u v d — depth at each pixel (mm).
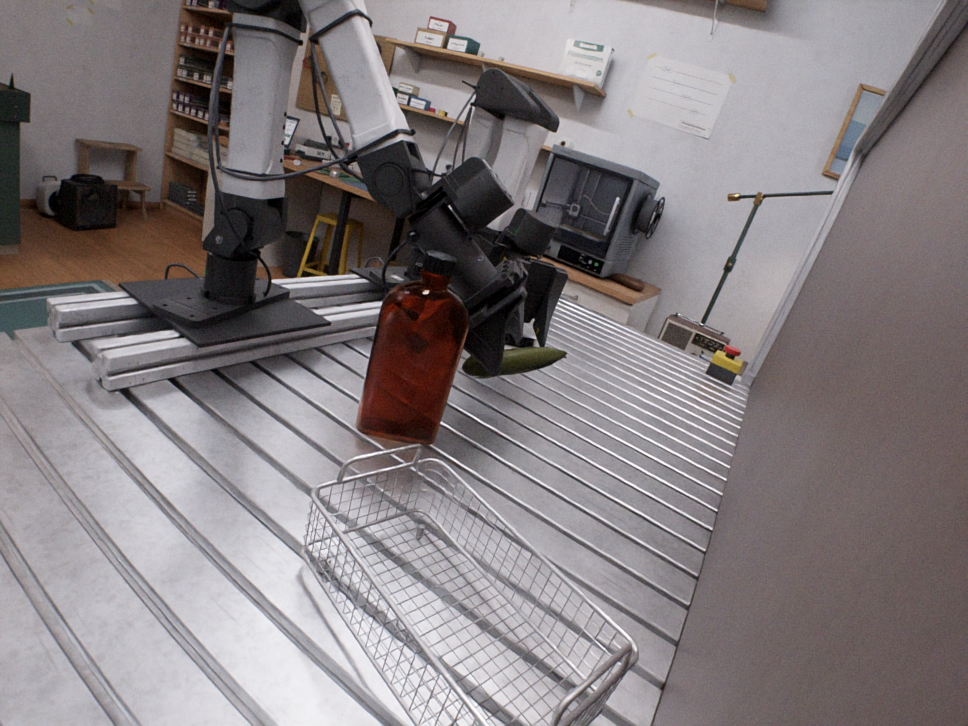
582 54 2430
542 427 711
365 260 3501
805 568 223
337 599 364
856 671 134
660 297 2611
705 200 2401
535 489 569
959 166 270
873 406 243
